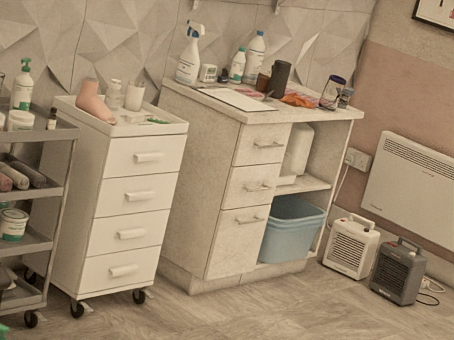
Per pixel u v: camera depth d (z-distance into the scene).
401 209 5.745
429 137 5.700
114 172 4.126
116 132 4.053
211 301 4.766
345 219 5.489
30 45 4.222
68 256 4.249
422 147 5.646
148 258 4.465
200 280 4.777
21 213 4.028
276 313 4.811
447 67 5.603
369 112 5.936
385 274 5.312
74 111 4.167
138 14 4.581
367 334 4.833
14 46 4.183
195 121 4.667
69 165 3.948
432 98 5.672
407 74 5.761
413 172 5.681
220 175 4.594
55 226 4.022
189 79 4.719
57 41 4.323
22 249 3.920
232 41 5.110
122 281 4.397
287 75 4.891
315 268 5.454
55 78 4.381
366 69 5.929
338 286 5.297
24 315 4.133
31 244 4.024
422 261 5.200
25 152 4.402
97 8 4.405
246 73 5.047
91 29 4.417
